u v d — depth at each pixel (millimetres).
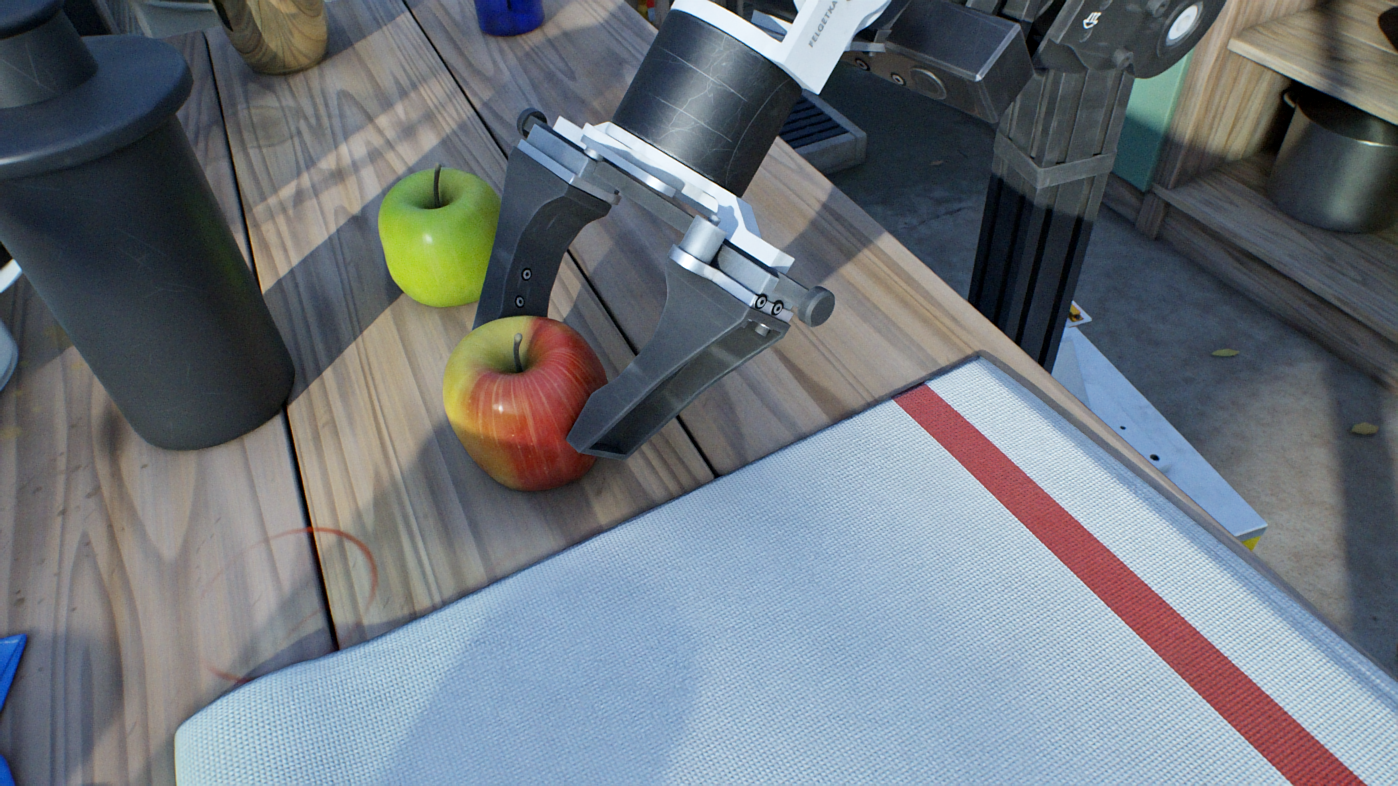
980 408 379
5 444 406
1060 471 353
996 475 353
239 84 655
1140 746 276
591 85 622
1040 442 364
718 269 314
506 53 666
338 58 676
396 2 748
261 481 381
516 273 379
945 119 2323
